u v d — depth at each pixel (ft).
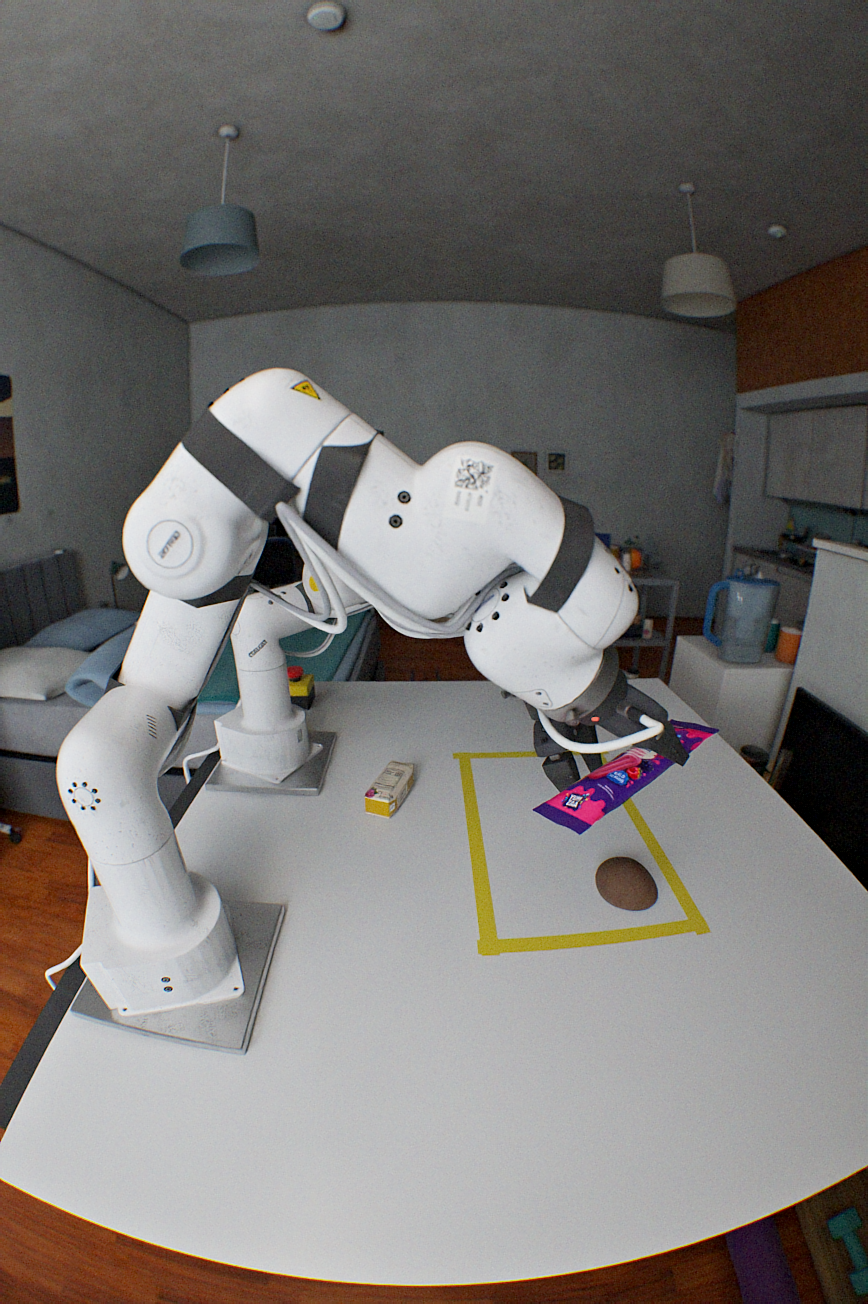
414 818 2.262
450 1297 1.425
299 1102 1.008
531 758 2.739
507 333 13.111
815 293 7.106
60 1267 1.105
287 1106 0.993
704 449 13.980
